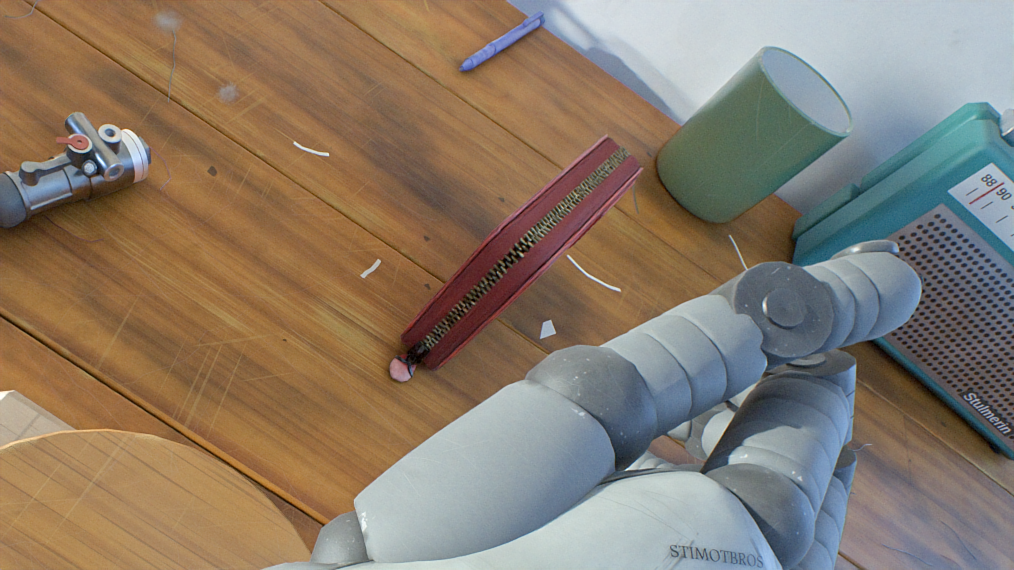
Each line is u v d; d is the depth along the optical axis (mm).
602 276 418
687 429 166
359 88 417
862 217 450
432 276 365
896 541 405
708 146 458
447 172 410
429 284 361
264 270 325
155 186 325
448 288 292
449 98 447
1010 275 417
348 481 289
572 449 97
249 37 402
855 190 494
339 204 364
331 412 302
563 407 101
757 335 105
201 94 365
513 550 90
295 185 359
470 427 103
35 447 211
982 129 400
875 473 429
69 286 284
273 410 292
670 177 486
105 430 222
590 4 535
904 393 487
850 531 394
